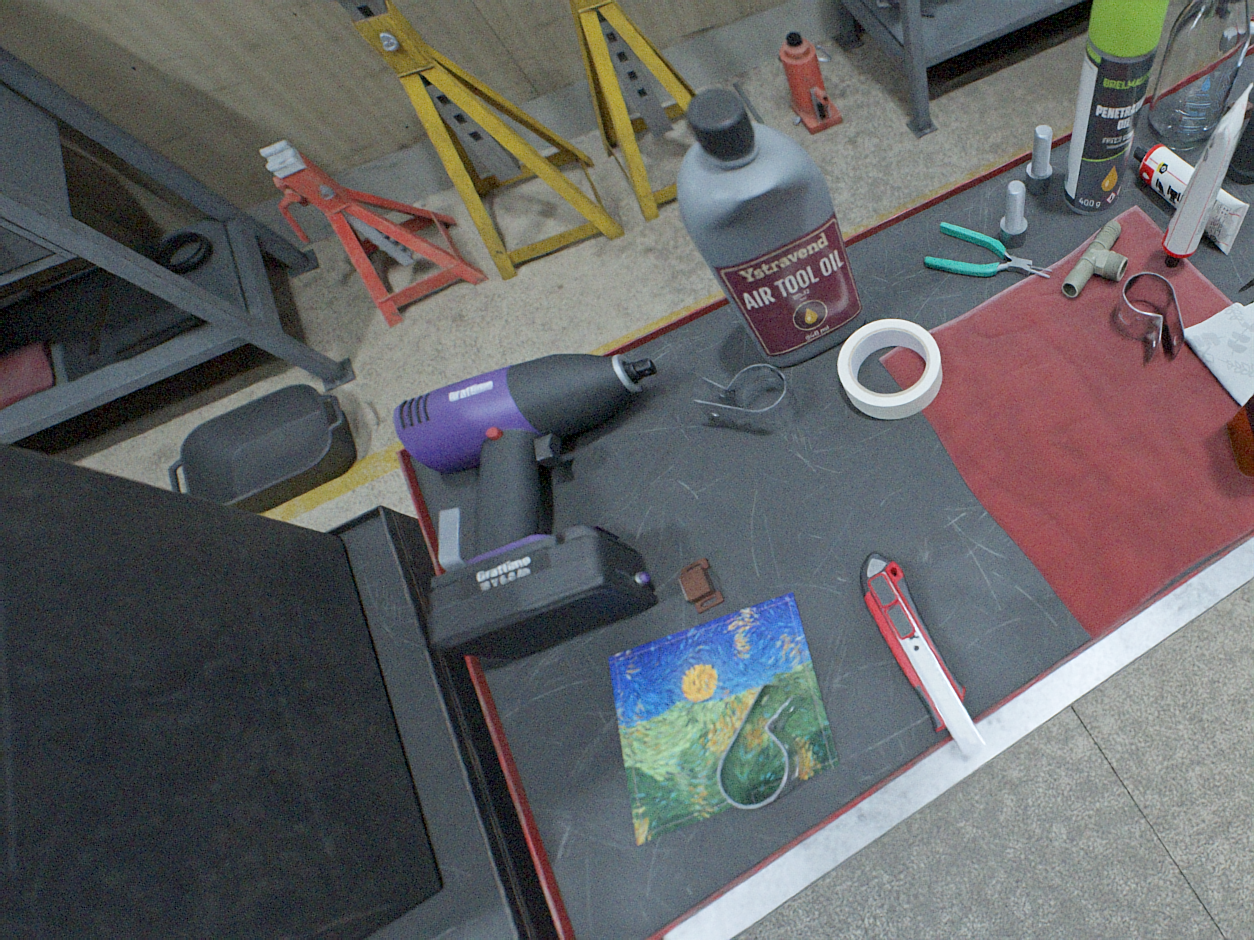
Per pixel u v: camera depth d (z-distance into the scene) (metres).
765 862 0.421
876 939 1.235
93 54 1.363
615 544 0.458
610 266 1.834
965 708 0.463
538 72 1.825
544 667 0.474
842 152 2.000
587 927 0.414
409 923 0.440
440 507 0.520
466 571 0.423
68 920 0.275
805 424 0.549
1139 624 0.520
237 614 0.419
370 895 0.396
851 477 0.530
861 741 0.455
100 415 1.655
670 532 0.513
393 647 0.509
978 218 0.633
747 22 2.021
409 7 1.571
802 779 0.444
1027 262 0.601
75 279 1.579
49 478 0.363
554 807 0.439
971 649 0.479
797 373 0.567
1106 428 0.547
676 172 1.968
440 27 1.632
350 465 1.592
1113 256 0.581
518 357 1.721
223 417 1.551
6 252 1.160
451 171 1.588
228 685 0.389
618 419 0.550
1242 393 0.548
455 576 0.422
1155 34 0.473
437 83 1.467
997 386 0.562
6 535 0.330
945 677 0.457
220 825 0.345
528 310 1.777
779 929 1.241
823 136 2.025
